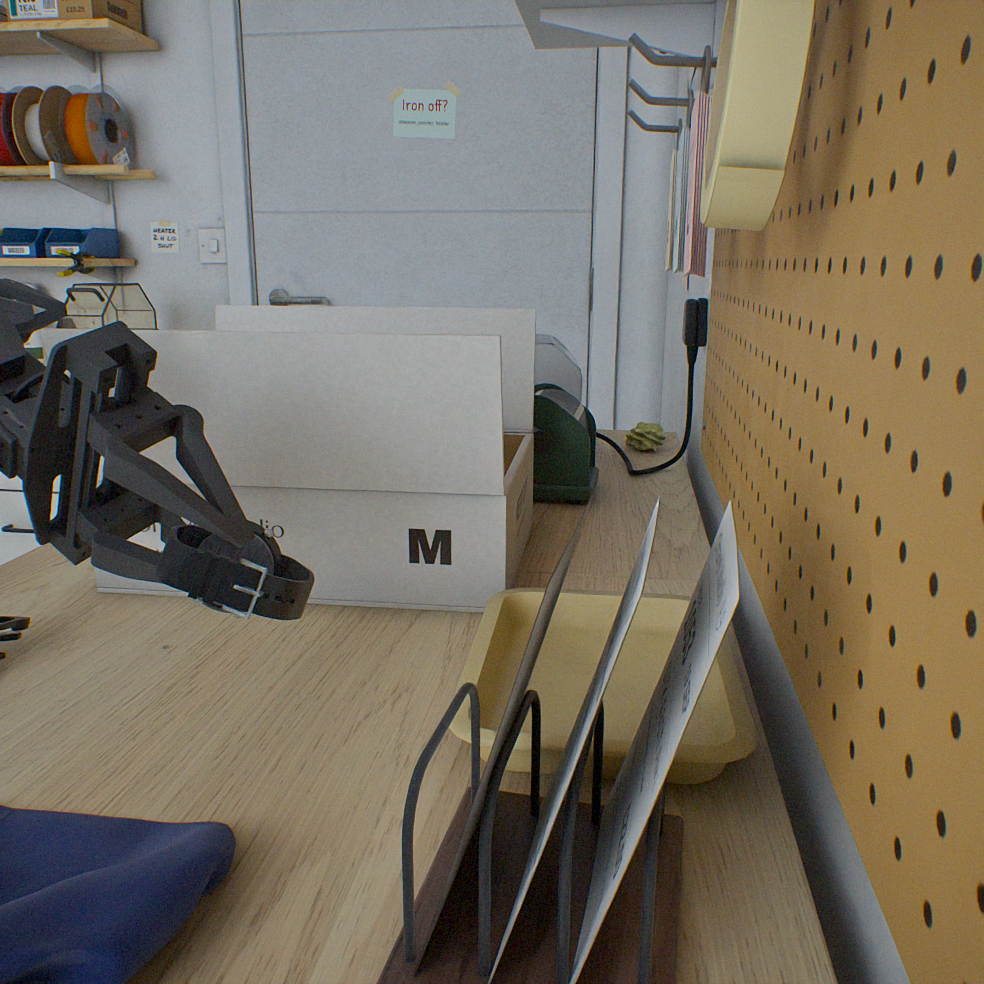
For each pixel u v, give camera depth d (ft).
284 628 1.924
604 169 6.702
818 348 1.166
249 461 1.962
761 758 1.427
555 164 6.807
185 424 1.494
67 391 1.572
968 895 0.620
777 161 1.003
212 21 6.856
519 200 6.910
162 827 1.232
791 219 1.397
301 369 1.840
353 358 1.814
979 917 0.600
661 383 7.089
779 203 1.514
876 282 0.909
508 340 2.605
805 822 1.414
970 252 0.663
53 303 2.330
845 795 0.947
